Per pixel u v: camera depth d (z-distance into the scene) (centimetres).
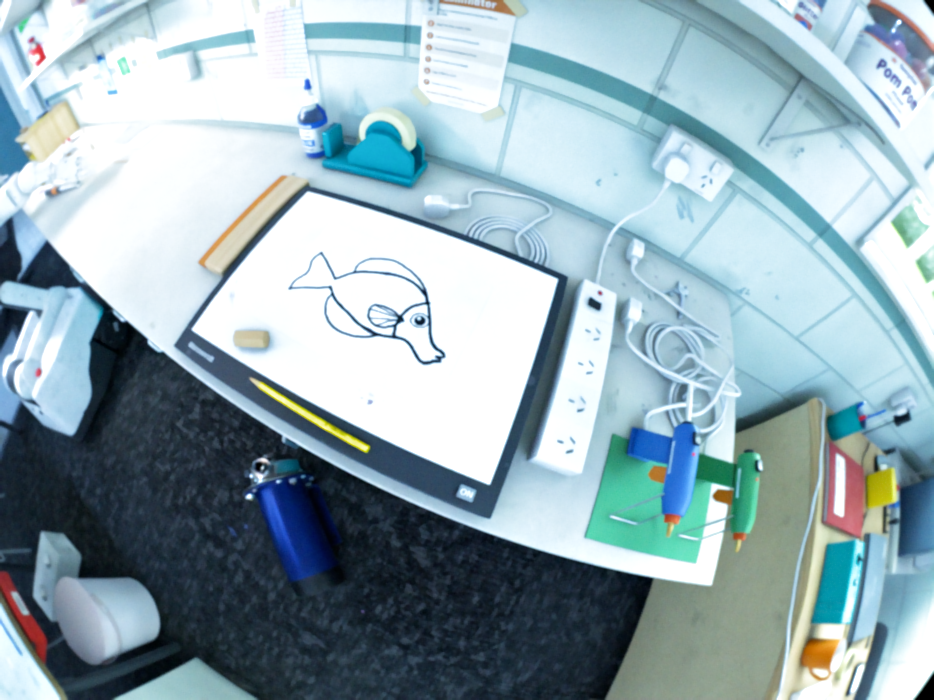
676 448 29.7
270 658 71.4
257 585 84.0
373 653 79.0
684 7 22.0
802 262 40.4
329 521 98.6
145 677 50.0
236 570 84.8
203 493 95.0
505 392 39.3
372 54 45.0
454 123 53.4
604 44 32.1
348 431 35.3
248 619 77.1
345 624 82.8
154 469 94.3
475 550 99.8
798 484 51.0
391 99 52.6
